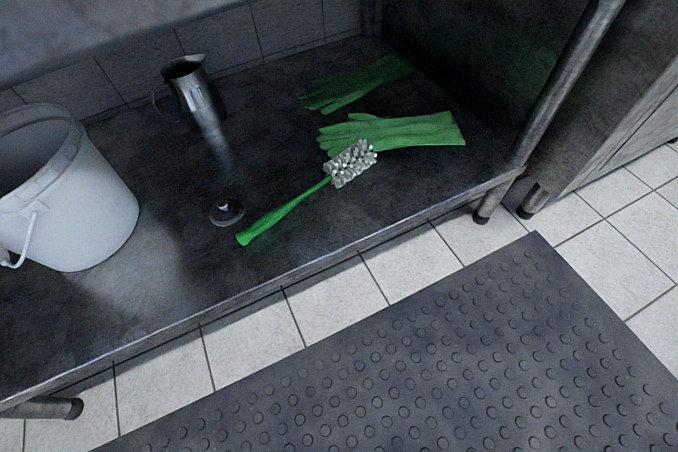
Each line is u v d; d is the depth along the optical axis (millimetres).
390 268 689
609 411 506
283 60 822
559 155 542
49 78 656
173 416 557
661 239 675
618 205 732
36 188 370
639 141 536
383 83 730
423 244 715
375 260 702
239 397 566
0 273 520
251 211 551
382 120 650
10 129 469
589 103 458
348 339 610
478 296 636
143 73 739
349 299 658
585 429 496
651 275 632
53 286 498
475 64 634
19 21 126
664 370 532
